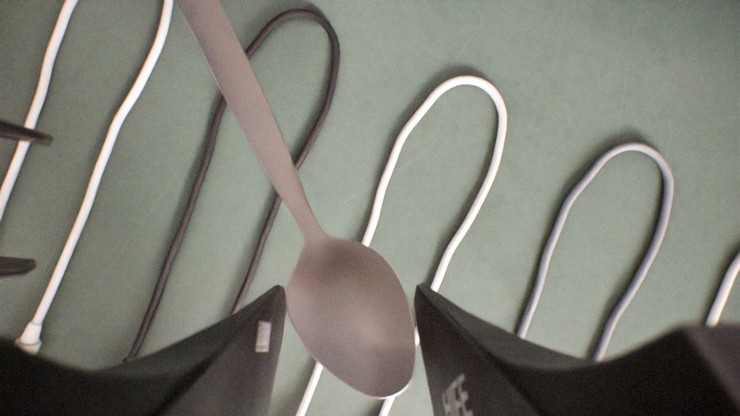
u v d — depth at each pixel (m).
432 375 0.123
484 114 0.215
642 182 0.216
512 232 0.217
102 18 0.216
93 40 0.216
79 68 0.216
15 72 0.216
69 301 0.219
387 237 0.217
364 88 0.216
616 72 0.215
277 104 0.216
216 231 0.217
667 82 0.215
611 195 0.216
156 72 0.216
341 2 0.215
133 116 0.217
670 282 0.217
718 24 0.214
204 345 0.083
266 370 0.118
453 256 0.217
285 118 0.216
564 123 0.215
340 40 0.215
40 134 0.111
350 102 0.216
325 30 0.213
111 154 0.217
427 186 0.216
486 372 0.077
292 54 0.215
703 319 0.217
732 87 0.214
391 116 0.216
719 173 0.215
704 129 0.215
